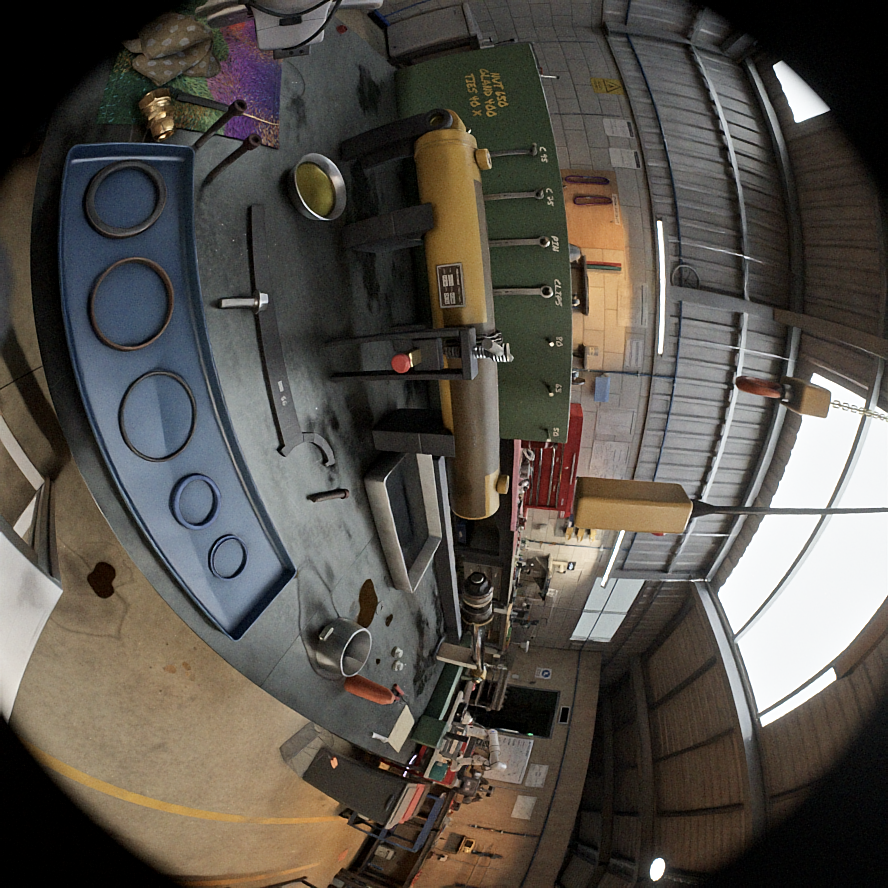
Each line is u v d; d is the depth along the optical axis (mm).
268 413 320
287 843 667
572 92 1294
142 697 469
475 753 3087
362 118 337
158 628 641
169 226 152
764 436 2056
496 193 482
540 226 490
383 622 608
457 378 356
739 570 2315
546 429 691
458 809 2124
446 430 501
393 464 539
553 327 582
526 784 2496
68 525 399
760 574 1915
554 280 535
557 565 3704
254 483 283
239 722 850
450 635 1113
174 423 206
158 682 561
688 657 2823
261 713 994
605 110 1301
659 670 3504
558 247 499
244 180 207
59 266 66
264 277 273
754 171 928
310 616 390
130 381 160
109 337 133
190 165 133
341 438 457
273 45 73
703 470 2510
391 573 624
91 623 397
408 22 839
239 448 264
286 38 71
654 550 3175
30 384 274
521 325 605
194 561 223
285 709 1158
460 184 313
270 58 126
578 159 1693
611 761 3293
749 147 805
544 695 6148
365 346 492
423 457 698
